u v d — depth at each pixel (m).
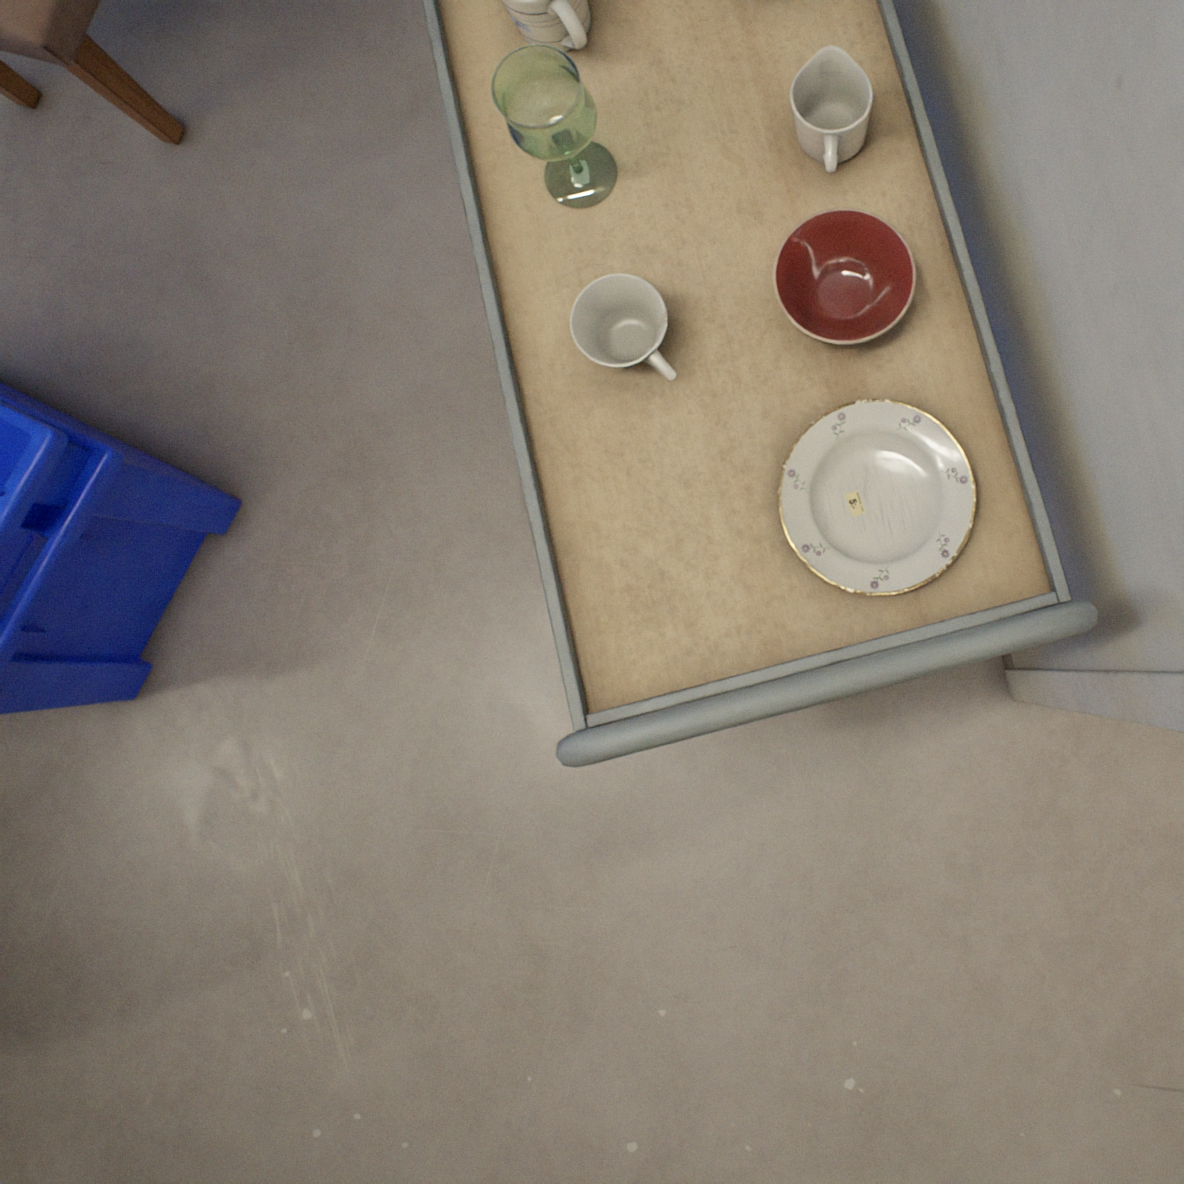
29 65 1.952
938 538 0.971
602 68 1.074
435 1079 1.644
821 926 1.683
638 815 1.714
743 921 1.685
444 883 1.696
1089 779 1.721
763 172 1.054
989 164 1.065
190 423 1.830
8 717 1.743
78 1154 1.625
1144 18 0.636
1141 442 0.832
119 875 1.699
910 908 1.687
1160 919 1.683
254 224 1.894
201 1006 1.664
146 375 1.846
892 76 1.072
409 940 1.681
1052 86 0.825
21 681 1.463
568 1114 1.635
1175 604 0.848
